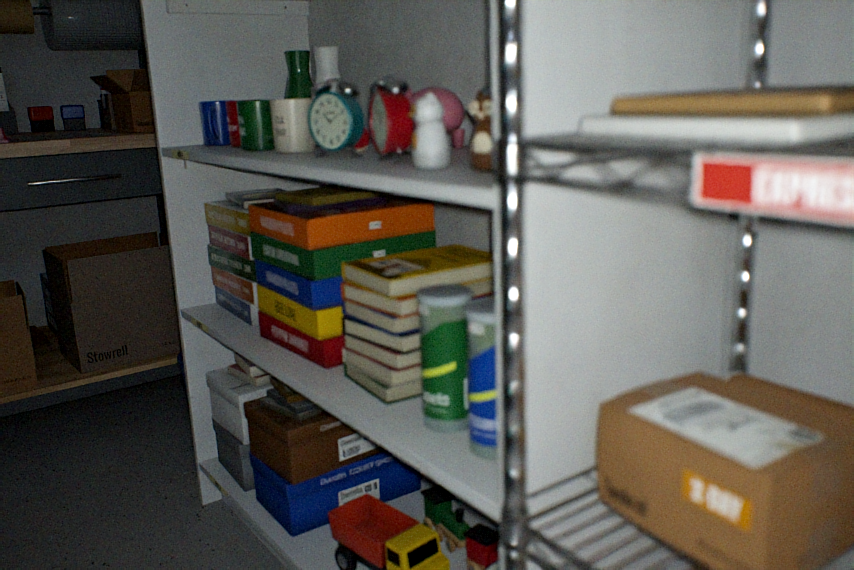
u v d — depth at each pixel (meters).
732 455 0.707
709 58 0.975
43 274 2.779
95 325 2.321
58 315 2.440
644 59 0.908
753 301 1.071
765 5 0.938
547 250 0.873
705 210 1.027
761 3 0.939
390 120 1.153
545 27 0.812
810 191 0.504
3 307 2.159
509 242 0.773
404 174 1.030
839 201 0.490
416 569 1.356
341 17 1.779
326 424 1.597
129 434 2.423
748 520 0.691
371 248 1.439
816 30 0.938
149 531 1.878
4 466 2.244
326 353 1.412
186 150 1.639
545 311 0.889
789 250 1.015
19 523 1.937
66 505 2.014
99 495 2.058
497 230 0.843
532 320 0.880
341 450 1.636
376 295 1.237
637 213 0.950
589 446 0.978
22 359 2.217
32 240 2.803
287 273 1.468
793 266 1.014
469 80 1.448
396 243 1.470
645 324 0.998
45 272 2.783
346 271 1.310
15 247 2.775
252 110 1.515
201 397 1.932
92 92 2.828
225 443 1.876
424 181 0.947
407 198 1.563
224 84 1.823
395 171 1.071
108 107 2.536
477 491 0.974
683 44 0.942
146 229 3.028
